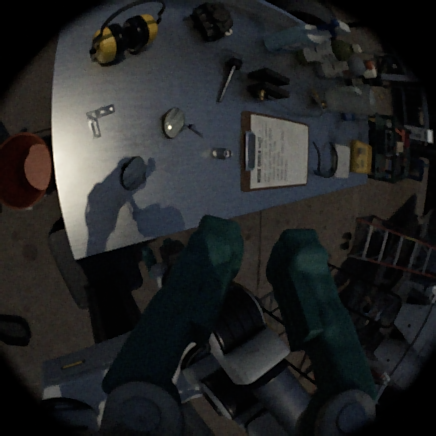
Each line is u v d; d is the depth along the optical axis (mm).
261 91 517
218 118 527
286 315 71
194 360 411
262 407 291
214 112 516
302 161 737
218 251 72
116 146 418
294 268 72
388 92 3262
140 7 314
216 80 490
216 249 72
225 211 618
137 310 810
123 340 372
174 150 492
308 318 57
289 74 609
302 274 70
